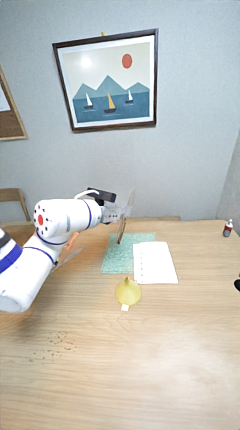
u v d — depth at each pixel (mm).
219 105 1050
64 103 1106
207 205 1463
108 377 409
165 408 359
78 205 451
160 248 756
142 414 355
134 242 811
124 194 1462
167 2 828
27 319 546
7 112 1153
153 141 1198
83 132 1199
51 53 969
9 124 1196
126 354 444
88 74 996
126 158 1282
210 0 814
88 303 574
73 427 348
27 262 381
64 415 363
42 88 1068
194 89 1014
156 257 708
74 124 1157
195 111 1077
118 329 497
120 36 891
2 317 558
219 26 860
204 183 1350
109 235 881
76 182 1430
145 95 1034
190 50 919
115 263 709
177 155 1241
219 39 887
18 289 339
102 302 572
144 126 1148
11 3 869
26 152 1314
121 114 1102
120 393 384
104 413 360
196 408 355
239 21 846
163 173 1328
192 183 1358
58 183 1449
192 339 460
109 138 1209
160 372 408
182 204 1476
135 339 472
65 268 715
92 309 555
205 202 1448
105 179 1395
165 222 936
